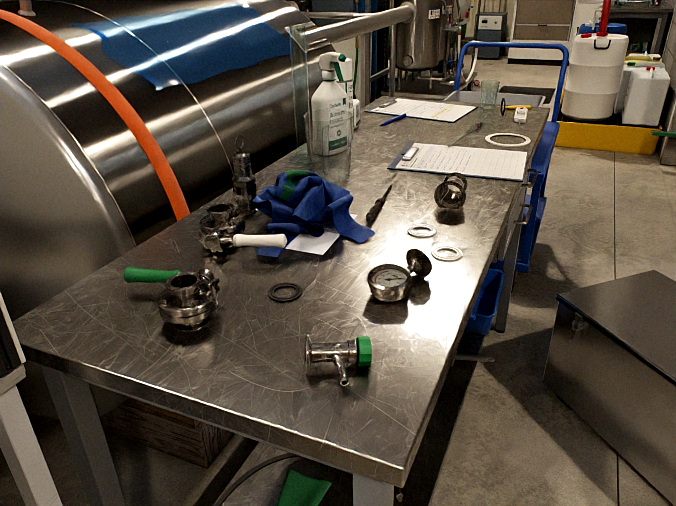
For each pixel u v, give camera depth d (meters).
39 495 0.761
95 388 1.335
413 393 0.639
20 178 1.071
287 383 0.658
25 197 1.077
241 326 0.763
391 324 0.761
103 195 1.113
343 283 0.860
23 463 0.727
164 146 1.278
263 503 1.313
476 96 2.583
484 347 2.137
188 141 1.345
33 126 1.064
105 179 1.125
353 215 1.089
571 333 1.716
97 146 1.134
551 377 1.885
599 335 1.633
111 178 1.137
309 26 2.058
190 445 1.624
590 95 4.151
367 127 1.662
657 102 4.004
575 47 4.136
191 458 1.654
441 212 1.094
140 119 1.244
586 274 2.612
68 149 1.081
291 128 1.746
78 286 0.868
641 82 3.988
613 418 1.645
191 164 1.338
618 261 2.717
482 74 7.128
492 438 1.733
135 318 0.786
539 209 2.757
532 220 2.185
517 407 1.850
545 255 2.785
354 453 0.565
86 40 1.285
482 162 1.346
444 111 1.803
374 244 0.976
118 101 1.220
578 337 1.720
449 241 0.981
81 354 0.716
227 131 1.476
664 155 3.901
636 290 1.776
